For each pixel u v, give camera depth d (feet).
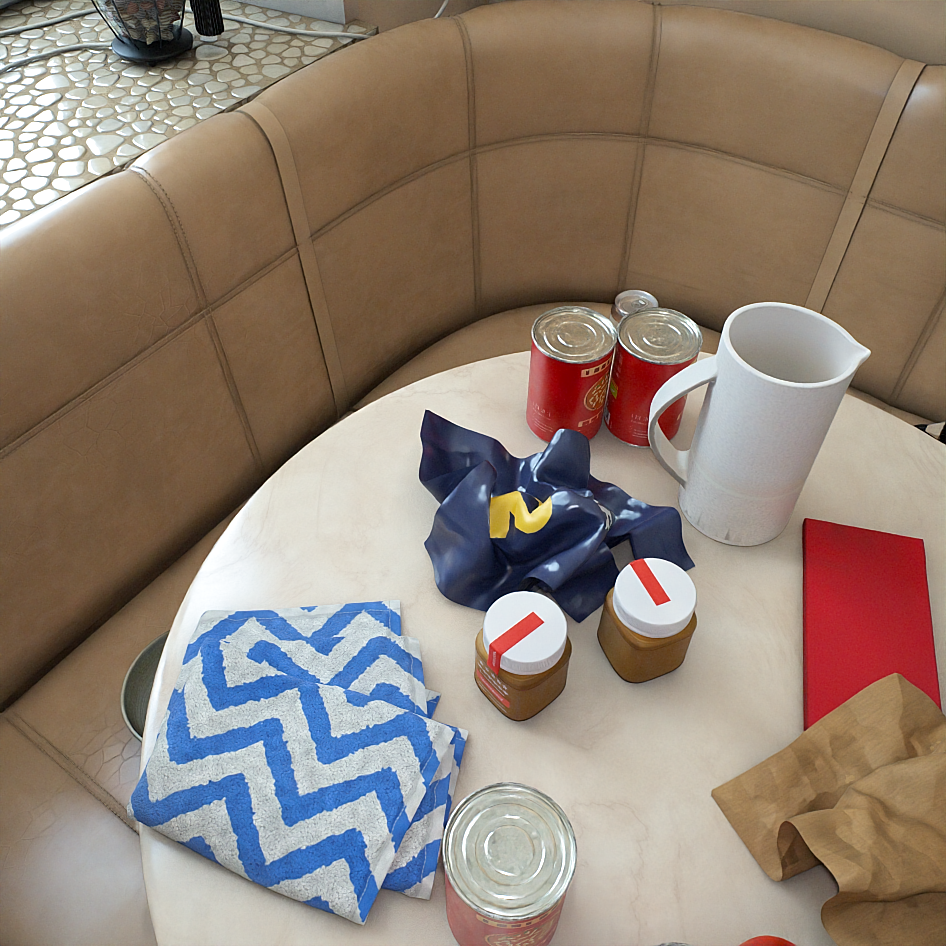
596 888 1.968
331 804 1.974
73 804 2.998
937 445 2.848
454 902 1.704
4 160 3.230
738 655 2.348
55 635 3.370
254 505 2.649
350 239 3.893
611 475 2.746
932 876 1.839
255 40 3.886
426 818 1.985
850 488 2.726
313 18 4.038
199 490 3.701
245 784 1.996
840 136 3.873
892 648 2.332
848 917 1.890
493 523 2.388
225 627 2.340
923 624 2.381
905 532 2.620
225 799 1.974
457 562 2.385
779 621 2.417
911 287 4.034
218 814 1.957
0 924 2.754
